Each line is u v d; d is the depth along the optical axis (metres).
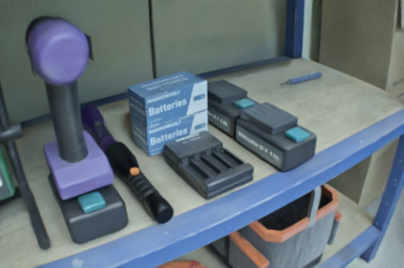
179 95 0.536
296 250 0.667
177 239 0.397
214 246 0.785
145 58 0.812
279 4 0.960
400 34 0.832
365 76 0.936
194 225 0.418
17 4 0.595
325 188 0.724
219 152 0.533
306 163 0.525
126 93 0.780
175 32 0.825
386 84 0.880
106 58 0.759
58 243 0.384
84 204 0.372
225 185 0.461
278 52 1.033
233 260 0.720
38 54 0.282
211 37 0.886
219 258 0.816
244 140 0.559
